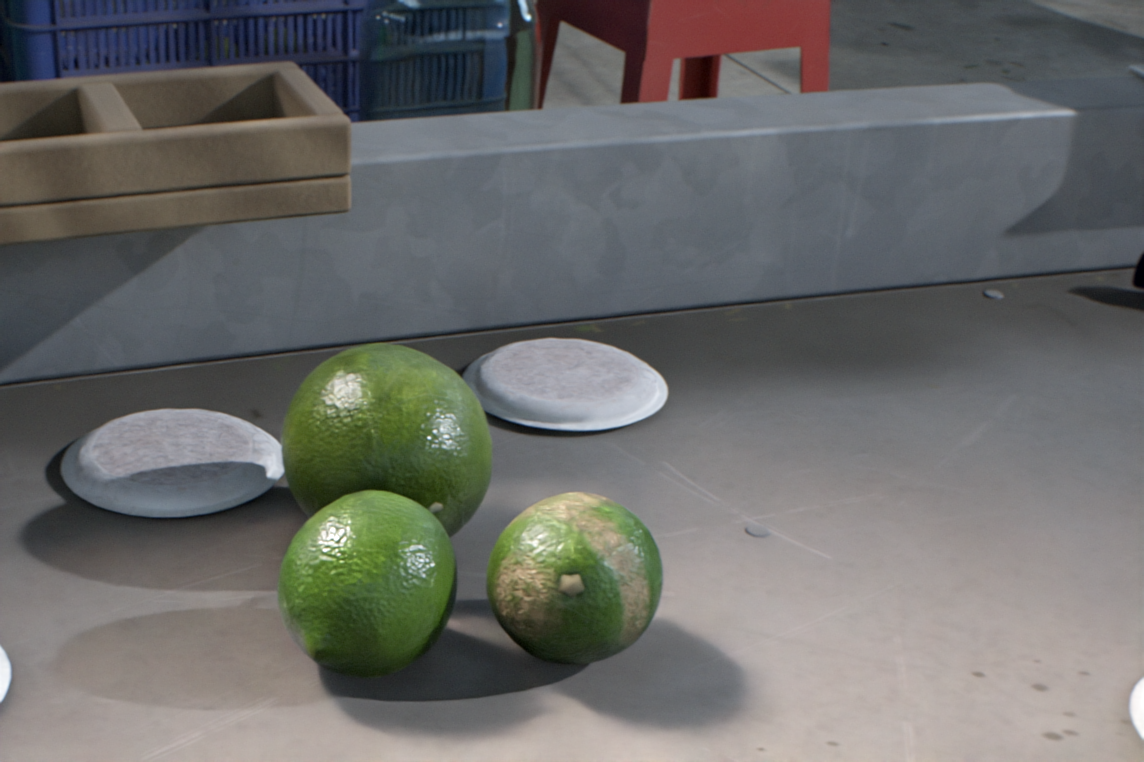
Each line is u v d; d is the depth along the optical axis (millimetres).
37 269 585
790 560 522
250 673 470
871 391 617
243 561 516
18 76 1971
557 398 588
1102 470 573
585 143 616
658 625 492
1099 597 509
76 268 589
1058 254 703
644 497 551
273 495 548
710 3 2203
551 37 2451
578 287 649
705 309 672
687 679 471
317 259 613
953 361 639
